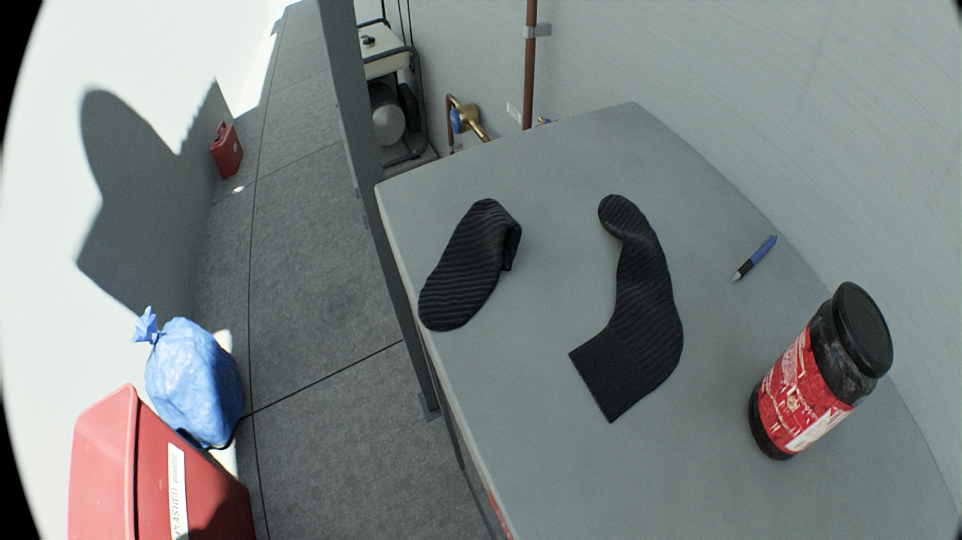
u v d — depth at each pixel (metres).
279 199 1.832
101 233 0.701
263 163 2.084
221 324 1.316
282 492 0.941
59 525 0.223
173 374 0.772
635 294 0.317
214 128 2.093
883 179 0.222
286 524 0.881
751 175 0.410
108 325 0.677
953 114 0.111
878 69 0.189
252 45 3.717
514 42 0.874
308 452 1.035
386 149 1.968
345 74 0.434
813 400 0.169
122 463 0.543
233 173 2.024
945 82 0.110
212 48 2.150
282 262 1.540
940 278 0.164
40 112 0.331
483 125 1.250
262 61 3.638
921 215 0.180
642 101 0.562
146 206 1.056
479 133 1.149
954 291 0.145
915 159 0.174
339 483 0.985
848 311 0.149
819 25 0.240
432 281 0.331
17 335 0.237
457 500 0.980
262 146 2.230
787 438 0.196
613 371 0.276
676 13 0.427
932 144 0.148
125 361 0.735
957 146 0.116
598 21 0.582
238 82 2.900
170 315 1.128
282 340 1.288
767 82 0.338
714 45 0.392
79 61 0.512
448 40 1.295
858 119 0.234
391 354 1.273
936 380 0.172
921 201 0.177
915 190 0.183
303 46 3.737
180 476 0.579
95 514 0.358
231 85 2.644
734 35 0.356
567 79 0.734
